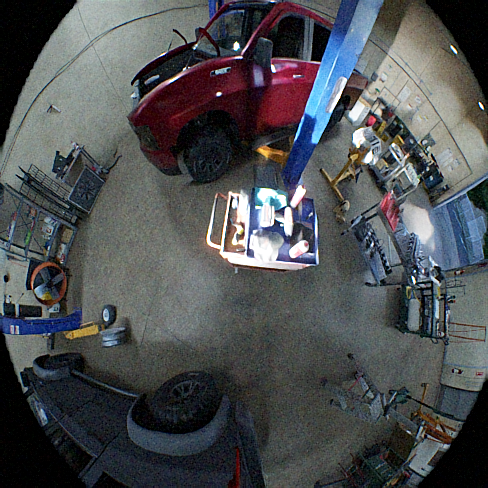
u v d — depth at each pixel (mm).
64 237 1331
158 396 820
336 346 1570
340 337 1609
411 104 2555
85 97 1012
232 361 1455
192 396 954
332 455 956
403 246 1126
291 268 1064
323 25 788
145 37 1442
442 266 2278
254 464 573
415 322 1238
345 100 2279
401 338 1586
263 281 1777
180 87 812
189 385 1142
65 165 1095
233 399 1298
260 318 1640
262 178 2135
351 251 2016
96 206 1841
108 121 1816
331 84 848
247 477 447
